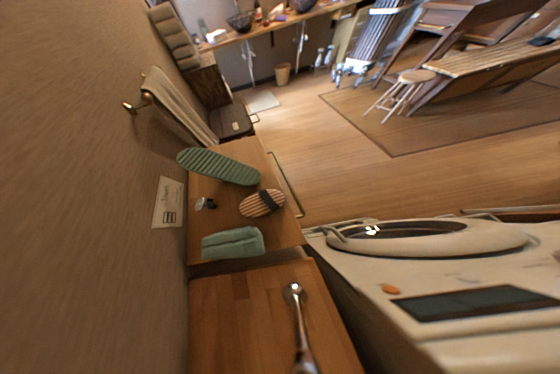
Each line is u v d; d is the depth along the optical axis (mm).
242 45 1785
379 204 984
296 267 270
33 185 150
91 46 288
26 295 123
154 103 345
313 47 1959
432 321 125
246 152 441
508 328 110
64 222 161
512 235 237
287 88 2086
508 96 1240
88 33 294
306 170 1255
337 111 1590
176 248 299
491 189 898
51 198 159
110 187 221
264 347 222
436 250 246
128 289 194
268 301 251
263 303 251
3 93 154
